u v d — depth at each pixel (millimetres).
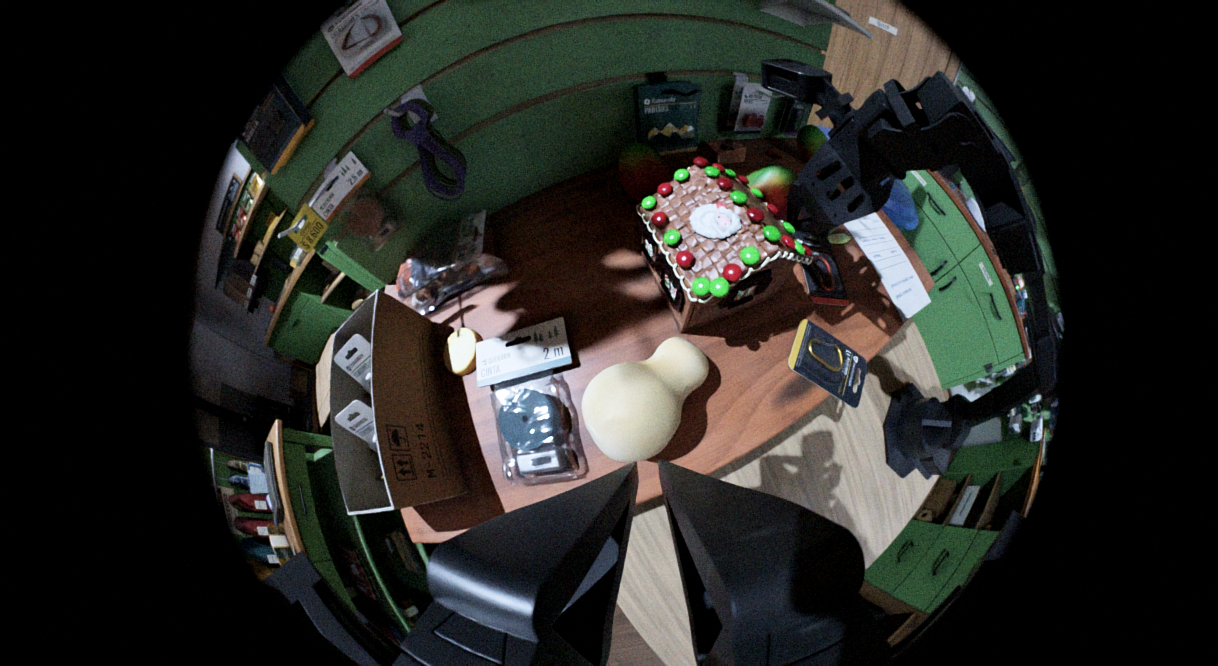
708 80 240
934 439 194
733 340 240
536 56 155
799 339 230
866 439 311
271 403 726
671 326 252
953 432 148
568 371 247
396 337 206
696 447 210
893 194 412
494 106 197
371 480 165
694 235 175
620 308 264
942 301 523
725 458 203
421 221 287
